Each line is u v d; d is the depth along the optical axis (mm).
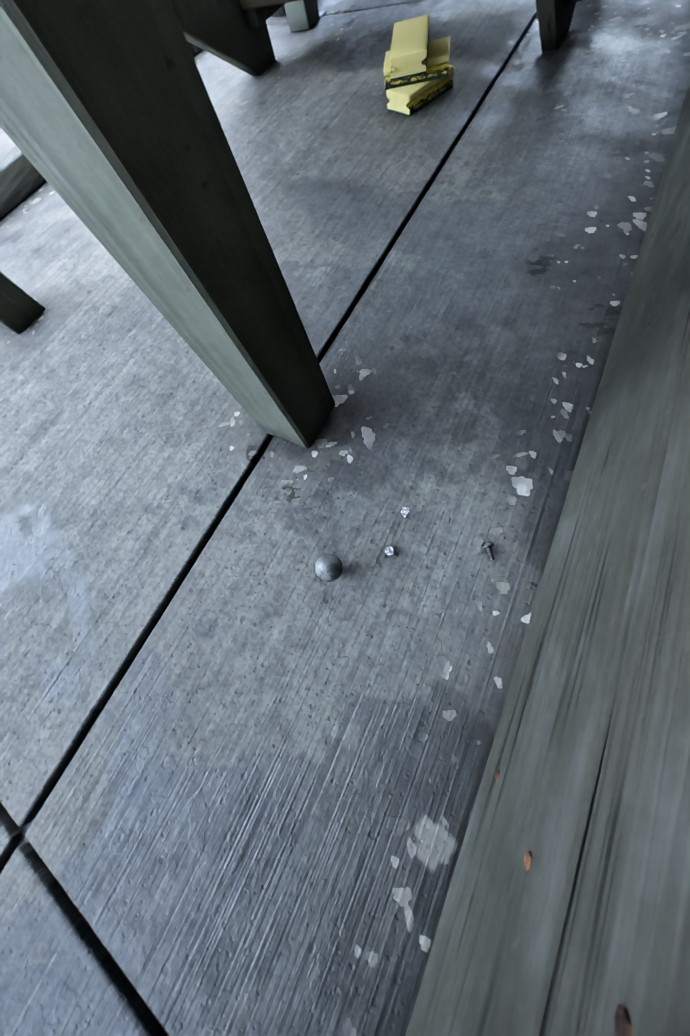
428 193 737
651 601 161
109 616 476
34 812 401
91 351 744
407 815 328
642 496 207
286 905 319
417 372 544
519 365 512
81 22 163
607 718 162
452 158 774
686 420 192
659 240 401
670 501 177
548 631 271
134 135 196
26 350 797
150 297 319
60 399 696
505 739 271
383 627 400
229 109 1164
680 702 123
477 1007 171
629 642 165
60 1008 320
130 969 322
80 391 694
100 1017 313
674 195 414
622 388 324
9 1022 323
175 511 526
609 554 220
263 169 934
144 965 321
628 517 214
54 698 443
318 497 487
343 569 438
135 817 371
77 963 331
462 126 823
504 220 652
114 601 484
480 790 282
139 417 628
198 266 259
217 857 343
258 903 323
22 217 1134
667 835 108
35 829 386
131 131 194
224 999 302
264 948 310
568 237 600
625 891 115
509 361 518
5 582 535
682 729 118
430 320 584
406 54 787
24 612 506
